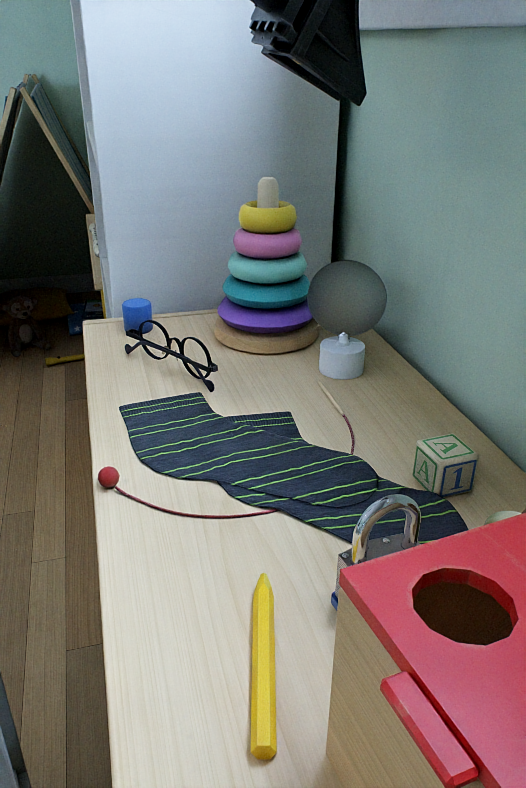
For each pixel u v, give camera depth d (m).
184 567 0.437
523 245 0.535
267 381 0.675
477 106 0.573
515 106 0.524
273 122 0.809
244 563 0.441
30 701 1.312
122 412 0.614
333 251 0.954
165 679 0.361
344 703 0.287
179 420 0.601
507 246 0.556
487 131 0.564
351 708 0.281
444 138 0.631
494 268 0.577
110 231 0.819
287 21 0.504
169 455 0.550
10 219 3.182
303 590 0.420
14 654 1.411
